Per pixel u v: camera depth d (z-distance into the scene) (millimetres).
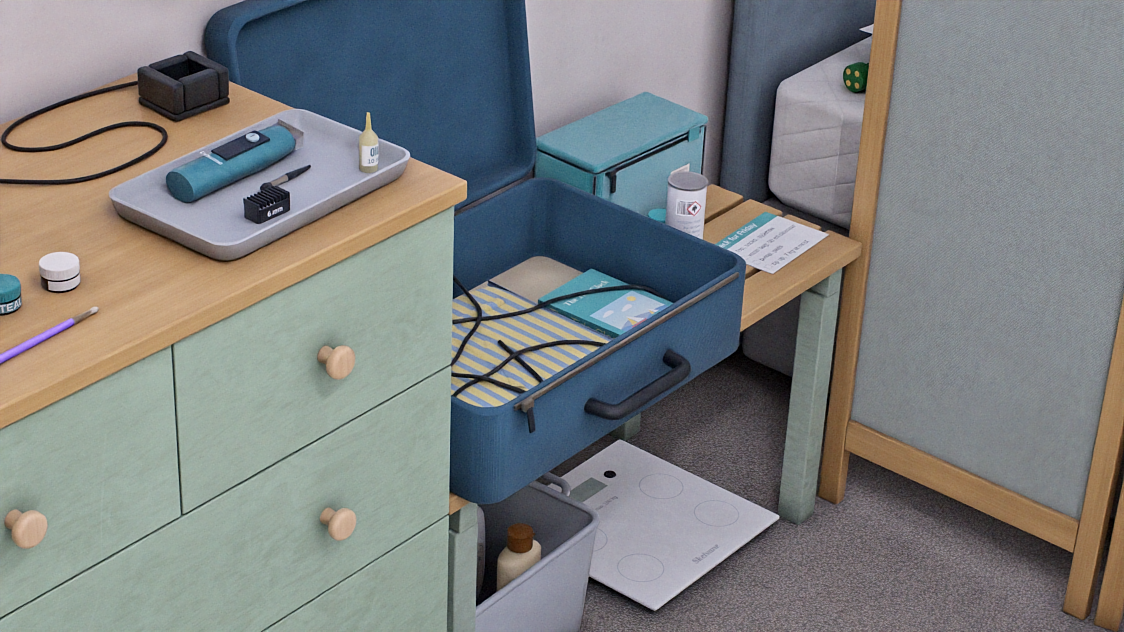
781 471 3396
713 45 3356
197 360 2029
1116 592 3055
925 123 2971
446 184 2234
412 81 2765
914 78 2955
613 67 3169
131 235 2115
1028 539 3268
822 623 3076
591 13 3080
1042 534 3093
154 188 2180
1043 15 2792
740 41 3320
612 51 3153
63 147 2269
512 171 2920
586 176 2972
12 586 1944
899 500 3342
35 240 2098
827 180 3330
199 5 2486
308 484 2226
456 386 2656
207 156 2183
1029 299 2969
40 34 2320
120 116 2339
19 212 2145
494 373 2686
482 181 2895
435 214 2223
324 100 2654
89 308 1994
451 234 2264
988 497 3130
